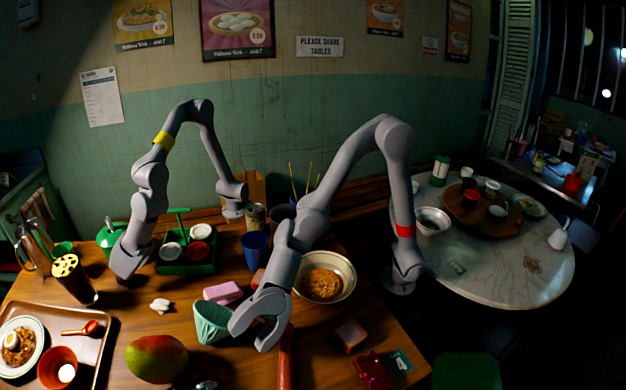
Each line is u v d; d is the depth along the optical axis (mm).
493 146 2062
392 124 364
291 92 1309
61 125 1011
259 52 1172
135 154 1193
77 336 374
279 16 1139
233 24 1086
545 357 483
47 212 940
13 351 247
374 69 1394
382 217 1905
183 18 1022
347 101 1424
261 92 1265
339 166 414
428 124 1699
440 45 1468
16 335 281
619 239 766
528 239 561
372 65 1380
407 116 1604
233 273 629
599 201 871
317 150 1491
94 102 1029
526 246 537
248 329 466
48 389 223
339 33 1253
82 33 894
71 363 297
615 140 1211
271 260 456
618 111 1698
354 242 1668
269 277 429
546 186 833
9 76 814
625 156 1060
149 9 955
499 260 527
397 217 461
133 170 486
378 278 1335
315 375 355
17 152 948
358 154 408
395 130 361
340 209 1367
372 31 1293
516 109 1728
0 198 659
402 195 425
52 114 974
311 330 458
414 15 1327
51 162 1052
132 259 508
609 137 1303
